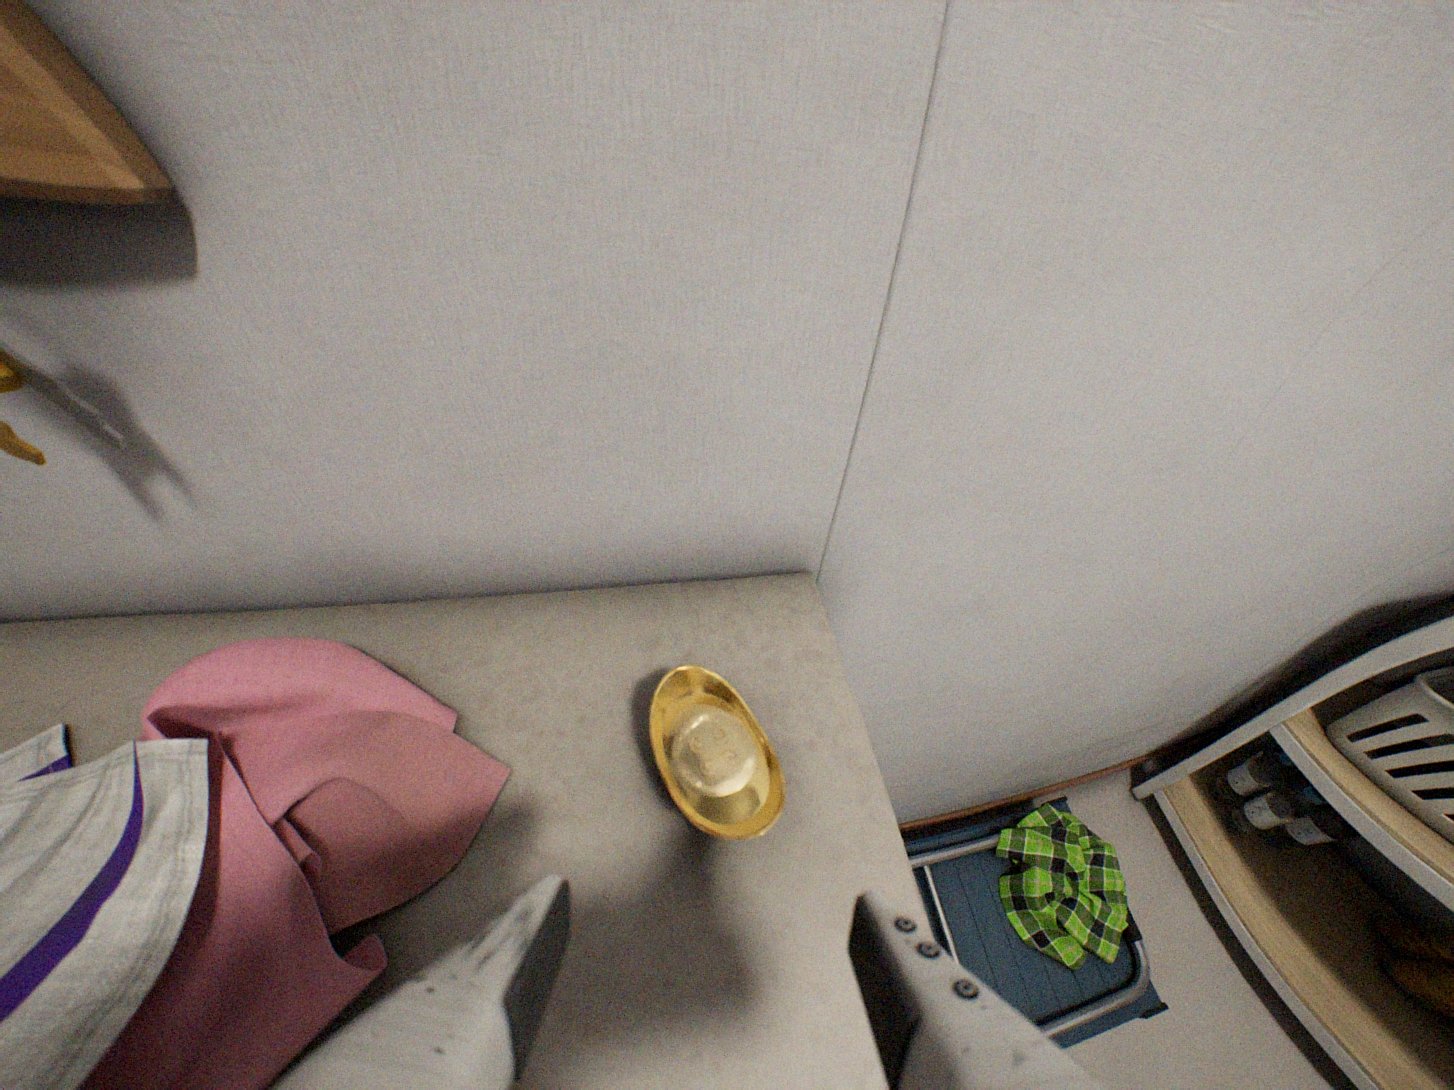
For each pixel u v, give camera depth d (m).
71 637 0.179
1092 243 0.140
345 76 0.085
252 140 0.089
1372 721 0.546
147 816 0.104
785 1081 0.100
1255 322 0.167
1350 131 0.117
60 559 0.163
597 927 0.128
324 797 0.142
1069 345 0.169
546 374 0.151
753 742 0.154
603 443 0.174
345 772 0.133
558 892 0.074
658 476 0.189
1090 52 0.099
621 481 0.188
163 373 0.121
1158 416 0.201
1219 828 0.796
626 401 0.163
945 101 0.108
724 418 0.174
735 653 0.204
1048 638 0.357
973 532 0.244
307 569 0.194
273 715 0.149
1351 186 0.129
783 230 0.130
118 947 0.089
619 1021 0.110
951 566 0.263
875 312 0.152
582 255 0.127
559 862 0.141
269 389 0.135
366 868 0.130
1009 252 0.141
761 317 0.148
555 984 0.116
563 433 0.168
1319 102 0.111
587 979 0.118
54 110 0.072
